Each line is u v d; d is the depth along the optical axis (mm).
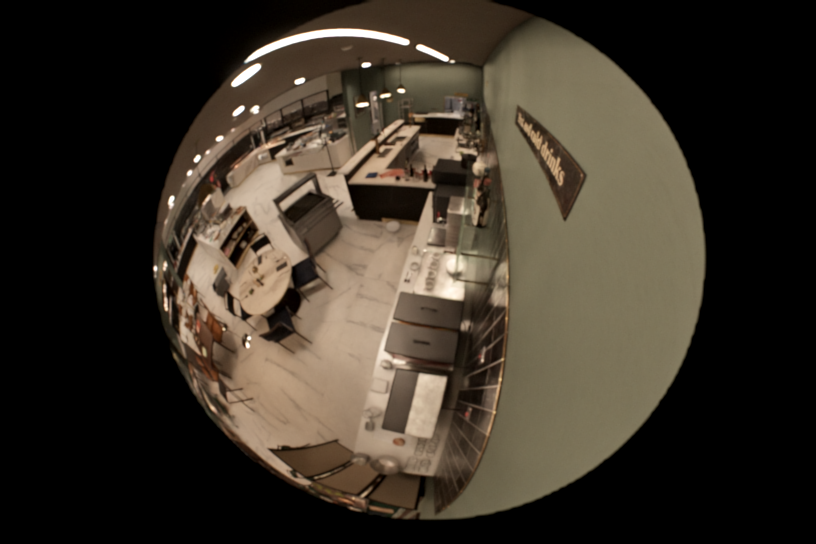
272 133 8075
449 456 753
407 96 5677
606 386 131
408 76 4915
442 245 2290
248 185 5723
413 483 783
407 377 1071
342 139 4770
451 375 1516
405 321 1205
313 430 1579
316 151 4563
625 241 177
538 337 419
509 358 577
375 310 2822
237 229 3288
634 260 154
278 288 2152
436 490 432
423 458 989
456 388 1442
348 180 3203
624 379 101
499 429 401
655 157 66
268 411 1543
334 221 3364
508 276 810
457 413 1124
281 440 1166
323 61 1099
